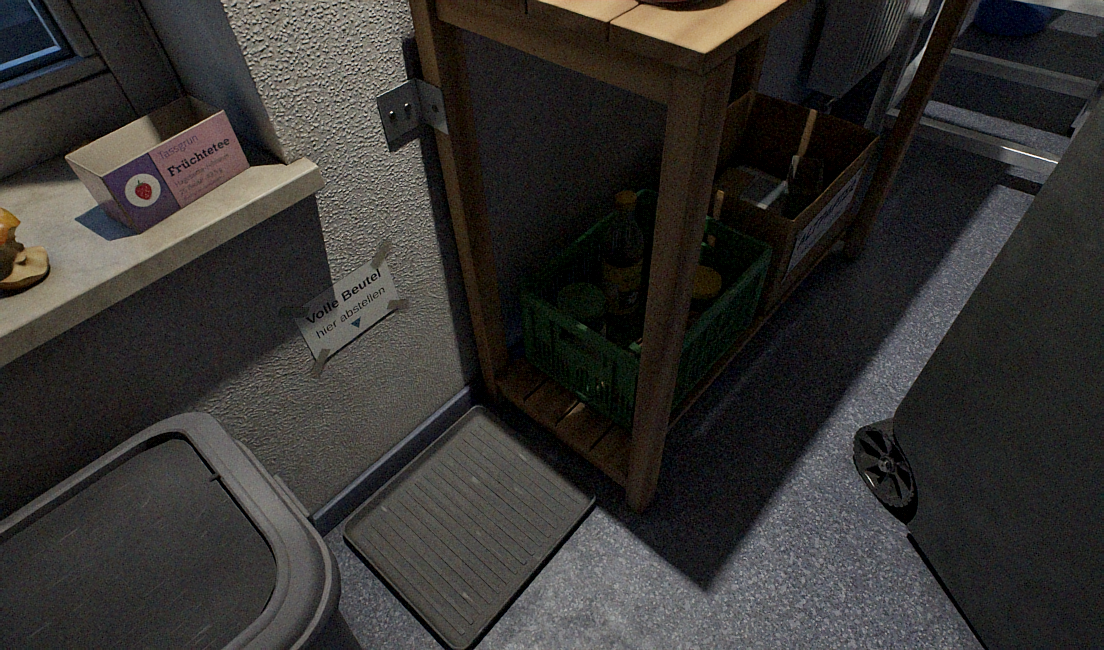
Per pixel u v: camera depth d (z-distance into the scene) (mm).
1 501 632
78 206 651
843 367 1255
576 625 954
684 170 553
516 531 1053
